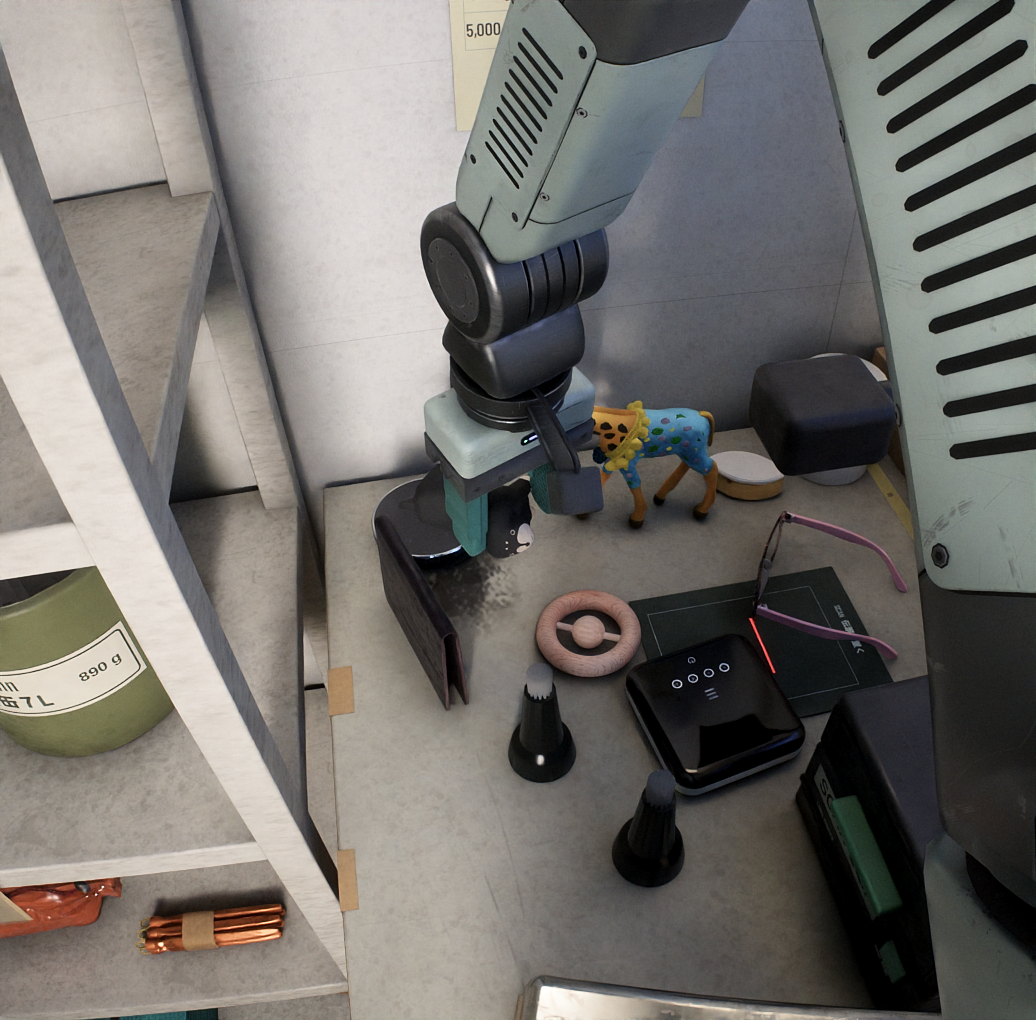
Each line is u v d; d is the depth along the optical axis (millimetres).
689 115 726
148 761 681
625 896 608
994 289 126
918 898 472
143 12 550
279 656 755
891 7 132
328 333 815
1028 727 132
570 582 821
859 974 557
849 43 144
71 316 330
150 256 579
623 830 621
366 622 793
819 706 712
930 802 497
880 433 551
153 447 432
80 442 360
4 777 667
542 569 834
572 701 729
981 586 138
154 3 548
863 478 911
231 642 767
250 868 978
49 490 410
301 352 823
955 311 134
